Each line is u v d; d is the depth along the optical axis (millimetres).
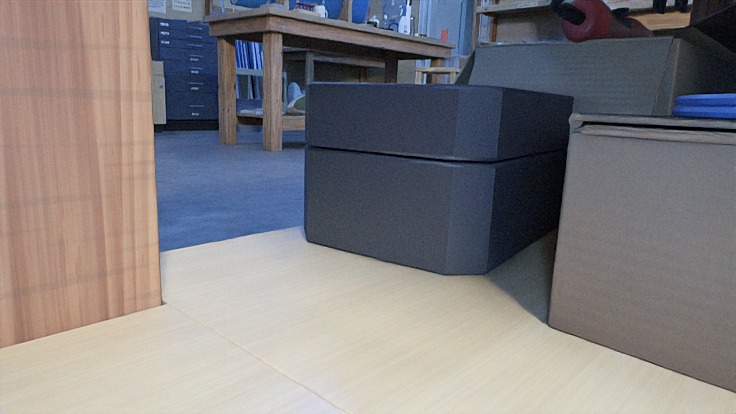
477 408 190
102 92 234
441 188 326
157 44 4452
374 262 358
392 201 349
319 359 221
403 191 342
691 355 216
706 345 212
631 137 223
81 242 239
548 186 434
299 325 254
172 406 183
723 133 200
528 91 356
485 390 202
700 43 550
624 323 235
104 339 231
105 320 253
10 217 216
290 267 341
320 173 382
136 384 196
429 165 328
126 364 211
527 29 5463
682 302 216
